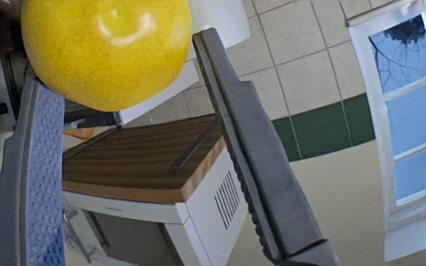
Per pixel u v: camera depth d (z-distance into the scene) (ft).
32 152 0.261
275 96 2.186
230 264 2.179
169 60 0.285
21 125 0.287
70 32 0.233
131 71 0.256
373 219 1.588
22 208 0.199
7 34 1.346
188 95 2.558
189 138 1.930
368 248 1.519
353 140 1.834
